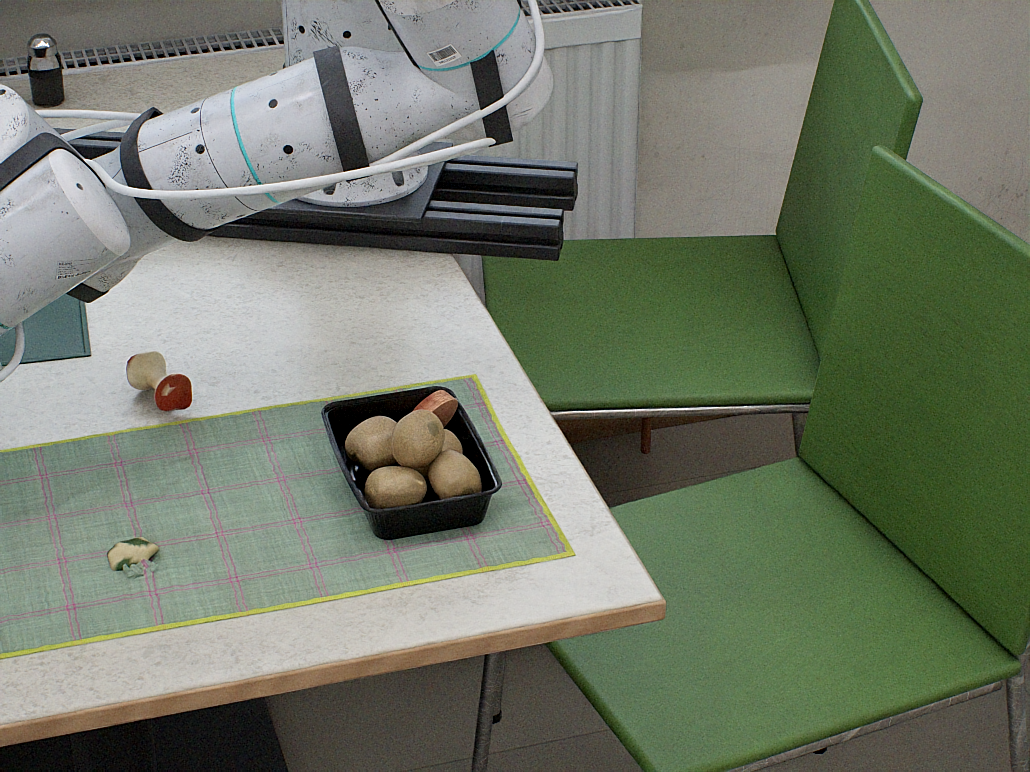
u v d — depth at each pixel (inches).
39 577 65.81
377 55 68.13
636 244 109.14
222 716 103.85
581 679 78.93
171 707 61.41
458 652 63.60
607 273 106.41
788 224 107.10
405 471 67.69
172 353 77.81
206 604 64.62
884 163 84.43
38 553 66.88
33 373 76.57
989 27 120.94
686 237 109.82
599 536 67.80
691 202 120.85
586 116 111.51
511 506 69.18
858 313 86.76
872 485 86.78
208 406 74.62
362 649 62.81
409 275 83.03
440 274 83.10
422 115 67.75
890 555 85.59
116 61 103.67
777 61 117.89
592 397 96.19
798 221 105.21
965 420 81.07
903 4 118.48
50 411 74.33
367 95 67.02
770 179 121.67
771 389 96.73
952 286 81.17
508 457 71.58
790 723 76.65
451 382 75.94
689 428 127.93
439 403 70.02
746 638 80.93
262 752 101.56
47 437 72.87
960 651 80.23
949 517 82.40
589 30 109.00
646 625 81.63
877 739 103.43
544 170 87.55
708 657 79.94
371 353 77.81
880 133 93.00
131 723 89.20
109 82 99.61
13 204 64.12
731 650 80.30
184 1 105.93
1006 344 78.59
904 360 84.23
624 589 65.36
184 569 66.10
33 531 67.84
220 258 84.27
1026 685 106.97
